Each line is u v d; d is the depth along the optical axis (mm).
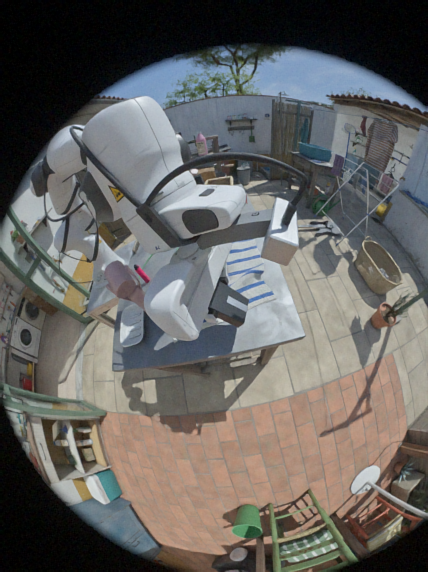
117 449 718
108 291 527
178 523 403
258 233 137
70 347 1101
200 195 110
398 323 1203
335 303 1304
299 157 1518
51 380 842
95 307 494
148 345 342
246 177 2214
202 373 924
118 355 327
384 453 694
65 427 389
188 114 1158
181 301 156
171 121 1179
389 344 1122
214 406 980
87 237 343
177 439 853
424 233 1204
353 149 2097
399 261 1586
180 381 1050
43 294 552
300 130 1455
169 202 101
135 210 91
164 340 348
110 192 71
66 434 367
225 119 1482
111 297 512
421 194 1201
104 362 1072
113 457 659
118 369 311
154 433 856
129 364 319
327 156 1356
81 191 60
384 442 747
